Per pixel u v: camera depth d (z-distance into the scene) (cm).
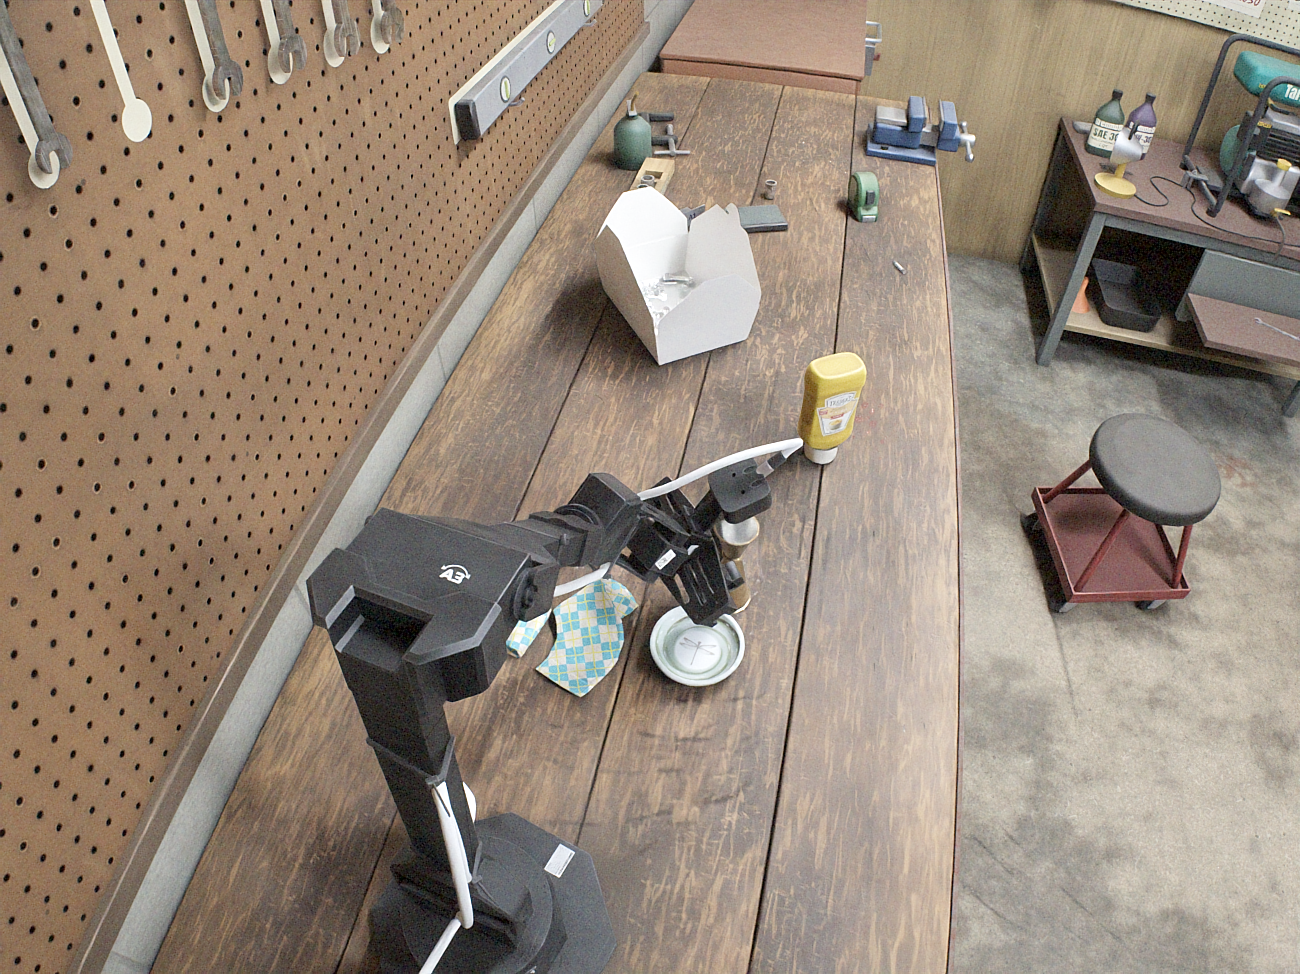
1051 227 282.9
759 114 174.5
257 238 65.2
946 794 75.6
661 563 72.5
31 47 38.3
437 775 42.5
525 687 83.4
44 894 48.4
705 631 87.0
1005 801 163.5
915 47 247.6
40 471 46.3
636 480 102.3
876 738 79.8
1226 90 227.5
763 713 81.8
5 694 44.9
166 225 54.0
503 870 54.0
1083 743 171.6
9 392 42.8
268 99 62.0
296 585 84.0
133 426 54.6
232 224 61.5
